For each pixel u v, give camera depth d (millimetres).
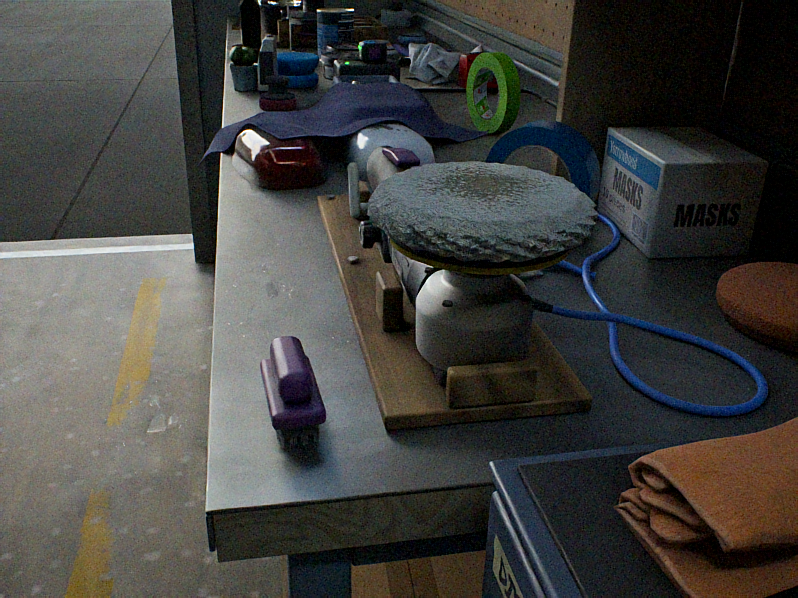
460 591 1014
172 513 1743
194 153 2835
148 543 1657
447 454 491
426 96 1501
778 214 853
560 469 400
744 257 801
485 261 465
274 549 460
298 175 963
